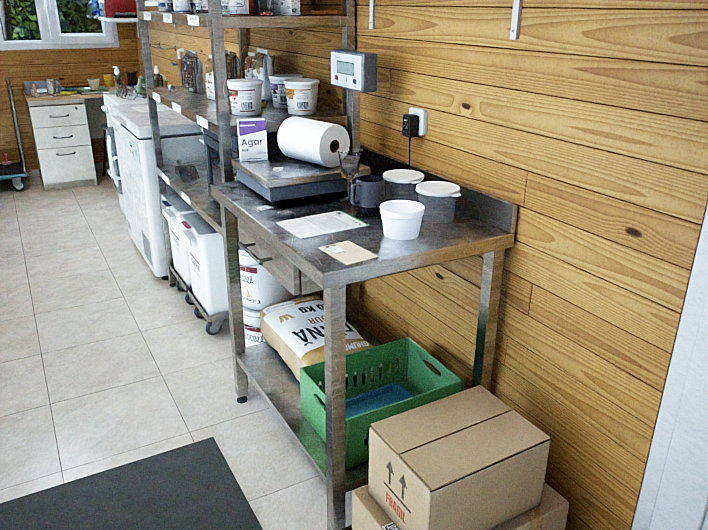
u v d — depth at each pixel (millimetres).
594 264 1451
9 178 4953
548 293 1600
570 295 1534
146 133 3100
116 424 2272
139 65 5549
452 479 1332
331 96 2448
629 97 1290
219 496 1934
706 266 1211
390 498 1479
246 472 2045
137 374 2577
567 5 1384
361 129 2288
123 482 1988
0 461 2086
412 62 1934
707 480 1272
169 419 2301
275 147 2245
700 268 1222
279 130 2002
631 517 1493
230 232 2126
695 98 1168
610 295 1427
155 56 4944
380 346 2036
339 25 2148
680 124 1203
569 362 1579
